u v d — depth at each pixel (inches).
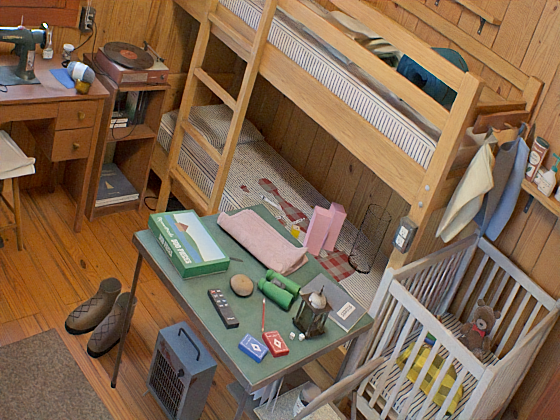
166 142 152.77
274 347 87.82
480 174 103.15
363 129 110.66
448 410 105.71
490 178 103.24
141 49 139.55
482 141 118.68
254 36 126.15
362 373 87.73
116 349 116.76
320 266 109.72
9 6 117.69
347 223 150.92
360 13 108.22
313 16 115.35
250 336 87.66
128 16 140.87
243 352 85.83
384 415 105.68
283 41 123.54
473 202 105.97
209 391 118.04
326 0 153.76
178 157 150.17
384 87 118.35
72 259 130.77
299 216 145.35
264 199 144.52
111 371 112.19
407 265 106.80
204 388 106.55
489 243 127.07
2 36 109.01
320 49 120.38
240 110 128.60
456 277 132.67
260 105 173.15
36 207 138.88
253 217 112.24
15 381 101.25
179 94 164.91
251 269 101.28
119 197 146.92
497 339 132.37
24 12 120.35
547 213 121.88
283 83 122.25
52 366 107.08
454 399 107.48
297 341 91.99
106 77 131.31
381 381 105.38
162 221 98.17
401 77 104.21
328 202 155.38
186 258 93.40
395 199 146.72
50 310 117.25
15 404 97.82
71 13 128.68
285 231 114.12
